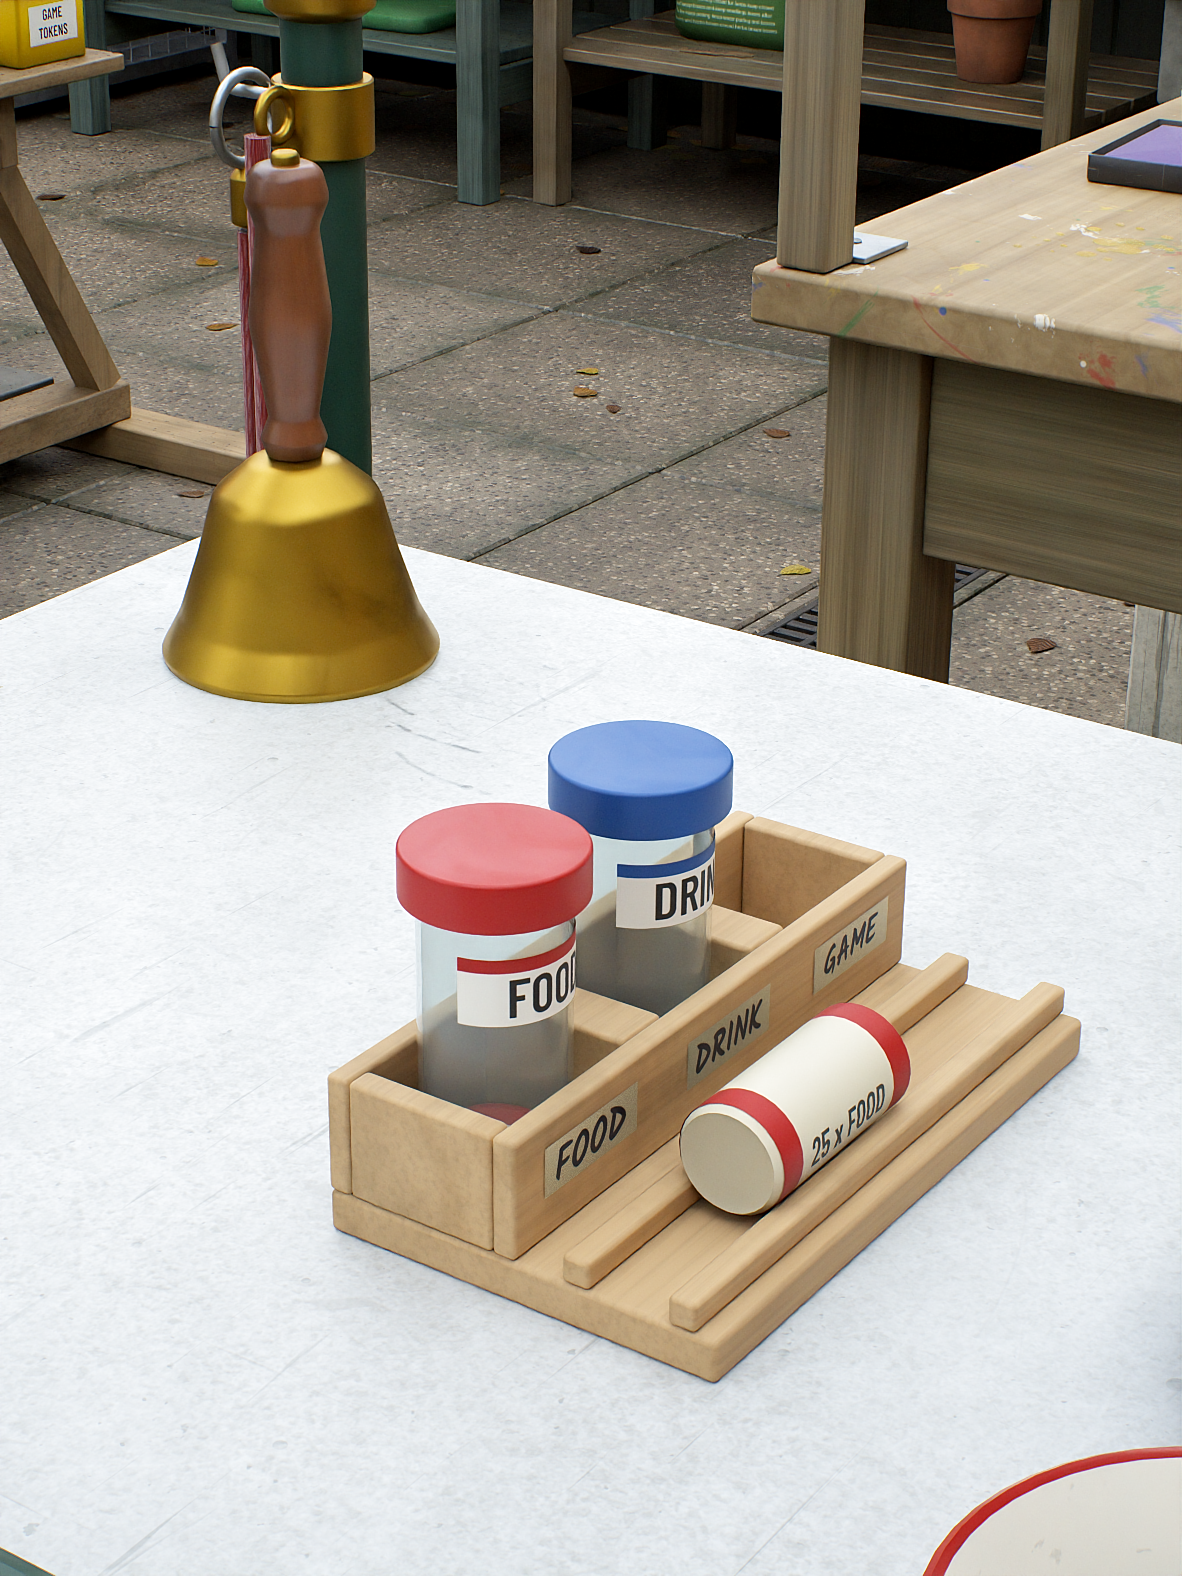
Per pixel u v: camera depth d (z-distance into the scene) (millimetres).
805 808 991
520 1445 682
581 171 4983
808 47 1476
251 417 1491
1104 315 1455
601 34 4772
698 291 4321
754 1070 748
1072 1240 760
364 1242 757
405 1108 731
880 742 1041
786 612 3184
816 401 3852
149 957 893
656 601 3209
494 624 1137
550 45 4661
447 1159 728
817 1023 770
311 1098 820
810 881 869
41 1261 748
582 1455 679
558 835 731
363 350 1445
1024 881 944
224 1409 693
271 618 1065
